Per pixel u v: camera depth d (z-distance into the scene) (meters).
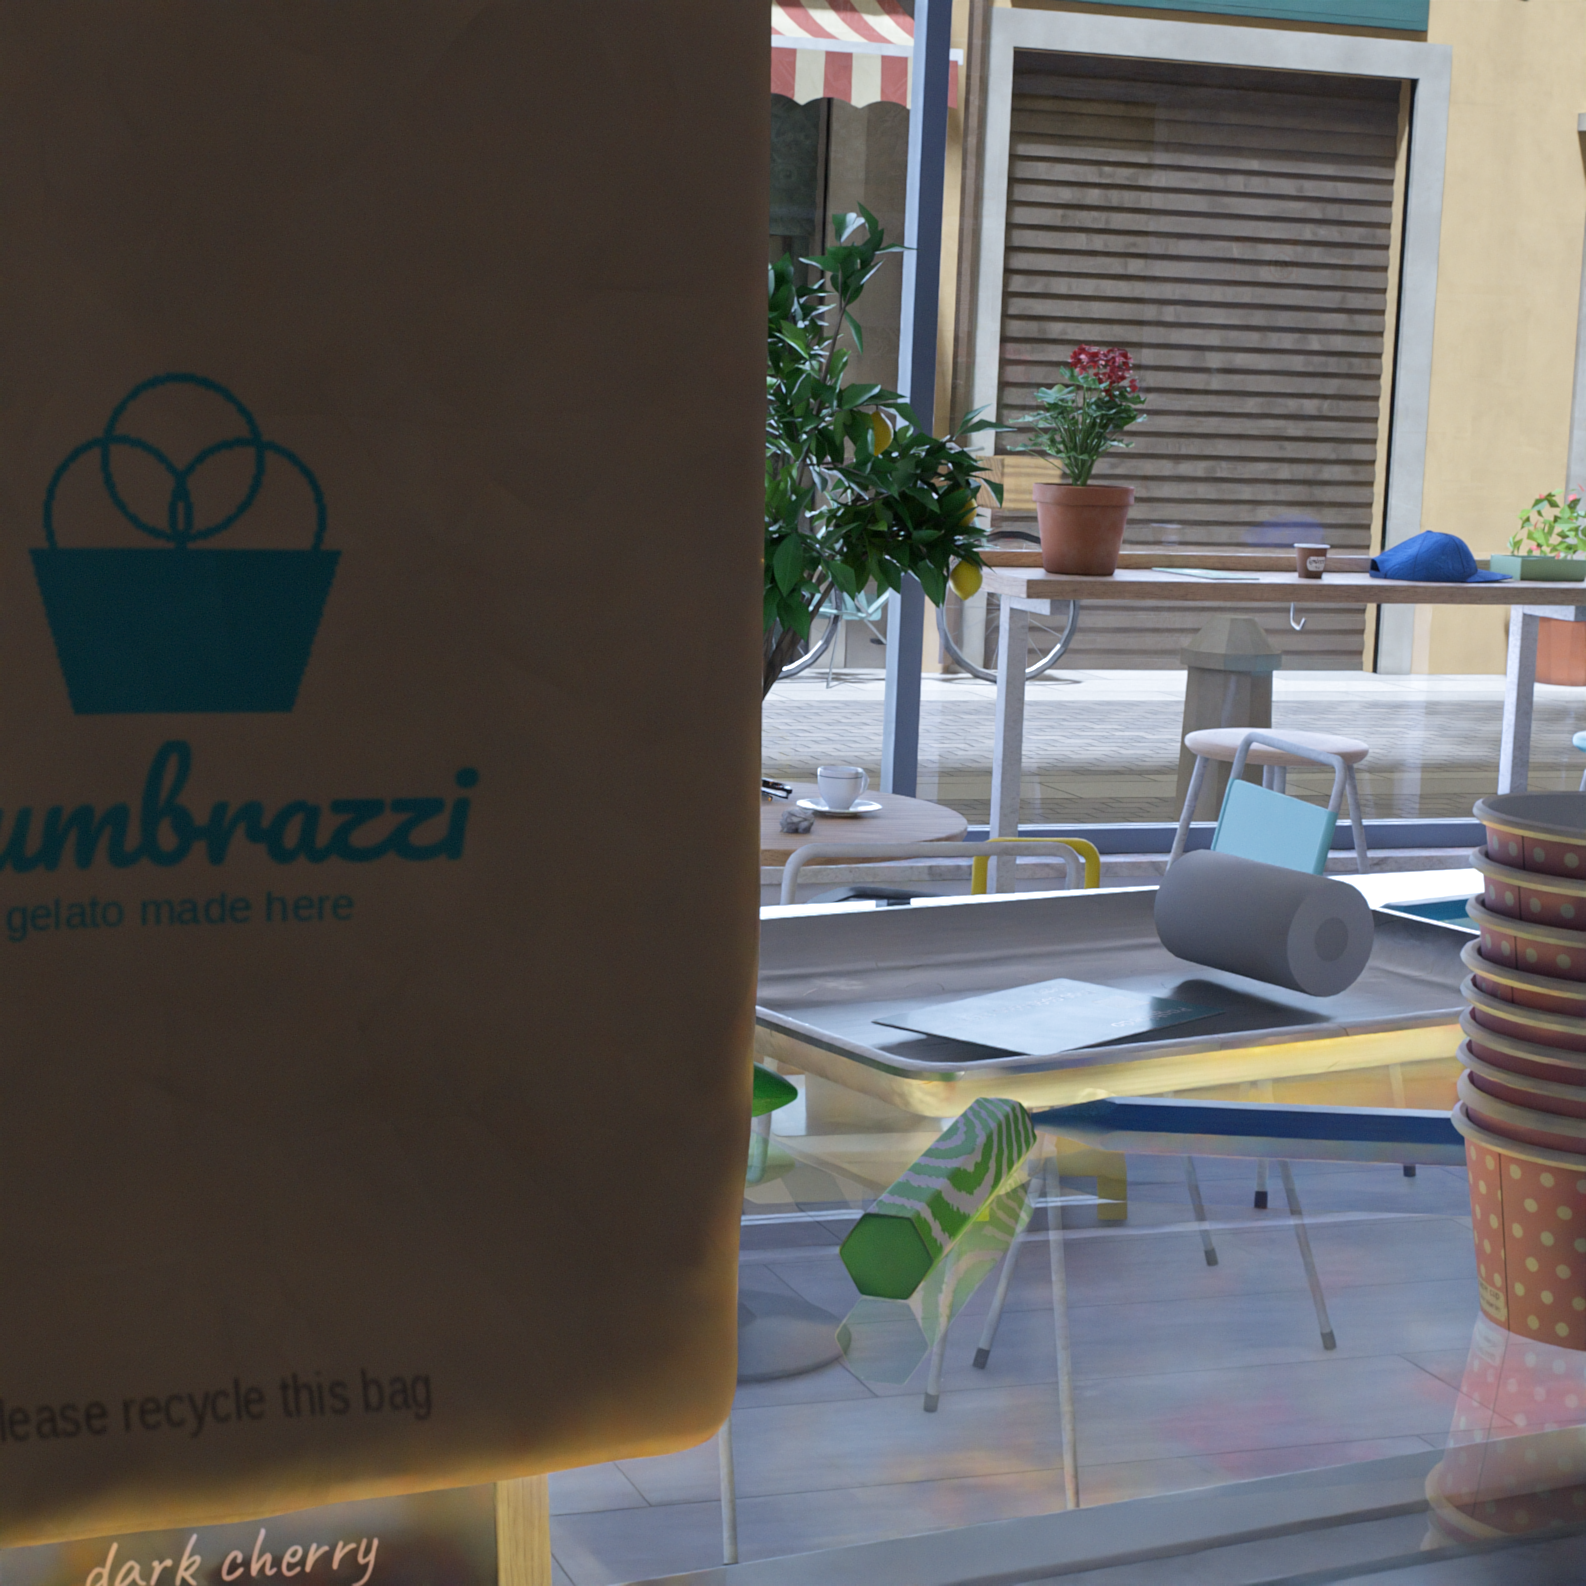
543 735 0.475
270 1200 0.468
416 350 0.462
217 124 0.449
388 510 0.463
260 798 0.461
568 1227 0.486
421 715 0.468
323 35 0.453
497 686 0.472
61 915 0.452
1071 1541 0.497
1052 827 5.872
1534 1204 0.564
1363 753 5.217
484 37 0.461
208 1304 0.458
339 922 0.467
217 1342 0.455
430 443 0.464
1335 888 0.856
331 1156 0.471
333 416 0.459
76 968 0.454
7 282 0.436
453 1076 0.476
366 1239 0.472
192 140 0.449
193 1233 0.462
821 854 3.367
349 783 0.465
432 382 0.464
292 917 0.465
